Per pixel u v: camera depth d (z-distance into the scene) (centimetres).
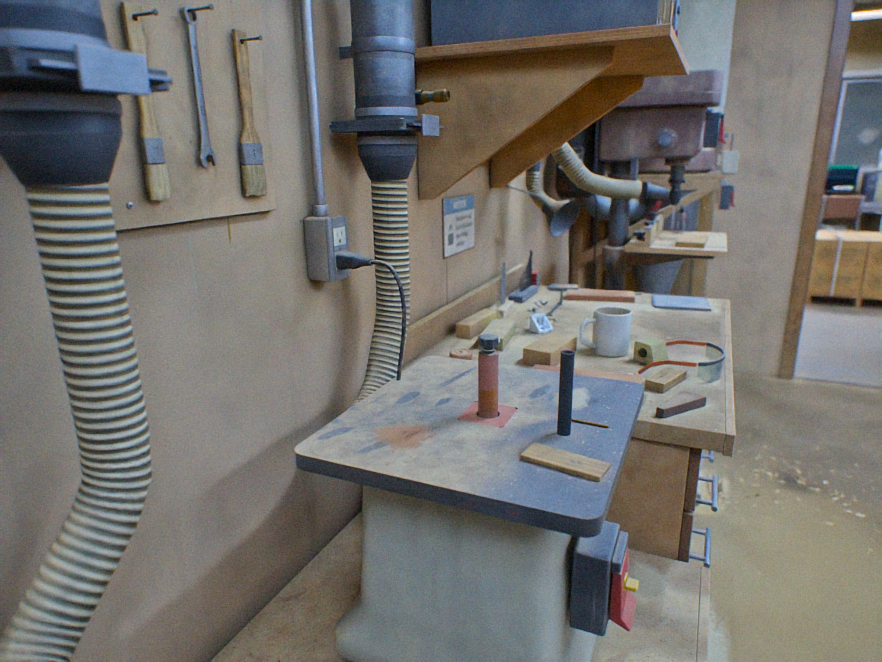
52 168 48.0
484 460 72.5
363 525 82.2
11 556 59.1
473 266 166.5
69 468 63.7
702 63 283.3
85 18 46.9
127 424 56.4
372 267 116.7
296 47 89.8
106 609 69.7
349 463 72.3
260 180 82.3
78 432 55.9
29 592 54.0
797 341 340.7
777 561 194.2
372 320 118.8
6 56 40.9
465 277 161.8
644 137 205.3
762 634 165.1
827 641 162.4
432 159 127.1
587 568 72.3
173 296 73.8
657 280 281.3
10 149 47.0
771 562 193.8
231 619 89.8
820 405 311.8
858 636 163.9
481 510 65.5
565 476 68.6
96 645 69.0
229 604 89.0
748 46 313.2
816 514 218.9
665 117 201.0
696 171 258.4
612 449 74.7
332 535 113.4
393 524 78.7
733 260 343.3
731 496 231.1
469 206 158.2
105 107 49.0
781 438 276.8
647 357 124.7
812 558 195.4
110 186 63.3
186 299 75.7
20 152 47.0
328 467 73.3
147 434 59.1
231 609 89.5
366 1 90.3
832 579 185.7
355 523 116.8
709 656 157.9
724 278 347.8
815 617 170.8
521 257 207.8
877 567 190.7
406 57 93.9
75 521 56.0
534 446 74.4
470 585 75.5
